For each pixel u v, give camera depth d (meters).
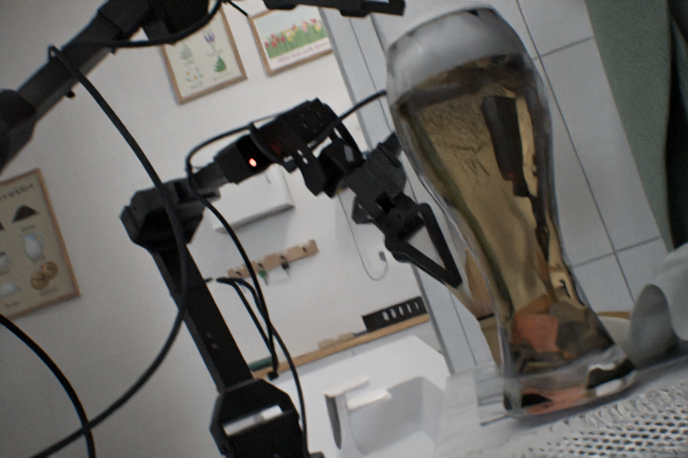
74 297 2.809
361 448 1.897
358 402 1.657
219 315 1.061
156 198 0.999
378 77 1.250
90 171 2.827
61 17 2.870
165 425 2.748
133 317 2.781
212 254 2.762
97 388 2.782
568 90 1.220
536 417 0.463
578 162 1.213
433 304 1.222
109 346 2.785
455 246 1.235
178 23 0.723
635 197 1.201
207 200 1.034
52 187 2.840
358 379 1.655
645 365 0.500
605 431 0.296
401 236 0.836
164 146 2.802
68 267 2.802
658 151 1.023
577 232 1.207
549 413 0.462
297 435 1.018
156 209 1.000
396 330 2.377
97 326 2.794
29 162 2.854
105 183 2.819
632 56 1.034
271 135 0.831
